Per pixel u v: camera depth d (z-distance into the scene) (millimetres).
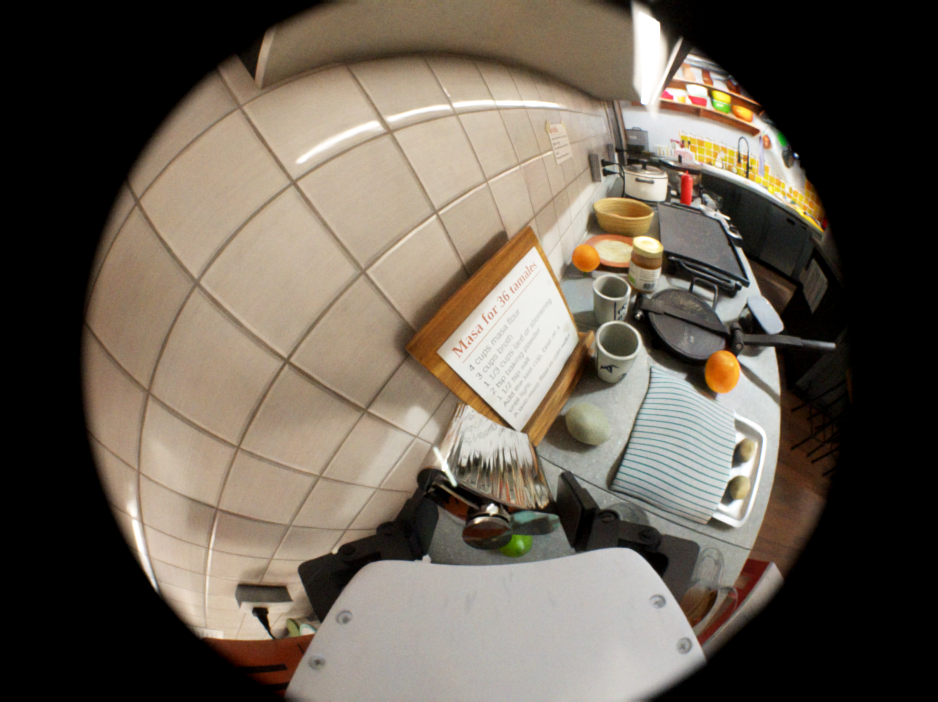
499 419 315
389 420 270
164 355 54
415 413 302
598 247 527
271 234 107
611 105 675
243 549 111
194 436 82
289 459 172
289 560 174
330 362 188
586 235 601
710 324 247
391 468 300
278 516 163
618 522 60
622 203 552
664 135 876
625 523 62
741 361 208
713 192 775
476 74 129
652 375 303
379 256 189
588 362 373
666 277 392
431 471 103
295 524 184
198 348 83
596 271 496
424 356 228
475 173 224
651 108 669
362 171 136
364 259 179
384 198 165
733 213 719
